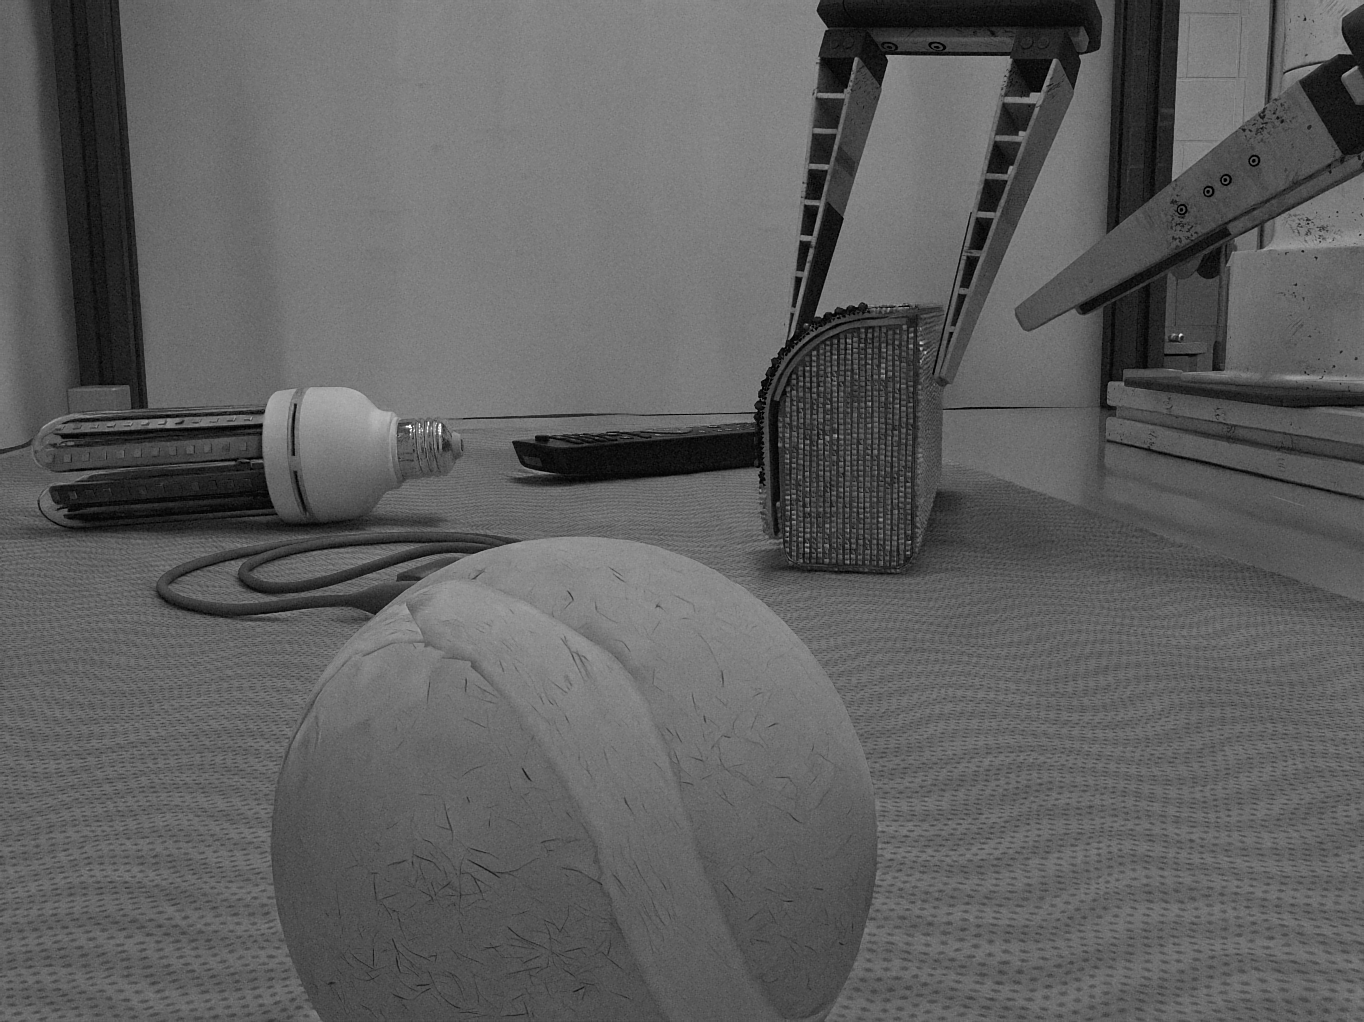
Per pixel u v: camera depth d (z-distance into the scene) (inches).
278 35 42.39
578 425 41.64
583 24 43.97
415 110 43.28
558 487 27.12
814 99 20.84
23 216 39.54
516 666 4.97
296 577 18.28
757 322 45.86
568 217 45.06
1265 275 28.68
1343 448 25.56
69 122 40.00
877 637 14.68
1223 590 16.88
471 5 43.23
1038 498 24.95
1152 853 8.87
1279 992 7.07
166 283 43.82
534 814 4.70
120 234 40.68
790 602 16.44
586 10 43.89
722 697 5.07
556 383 45.93
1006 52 20.61
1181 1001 6.99
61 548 20.69
